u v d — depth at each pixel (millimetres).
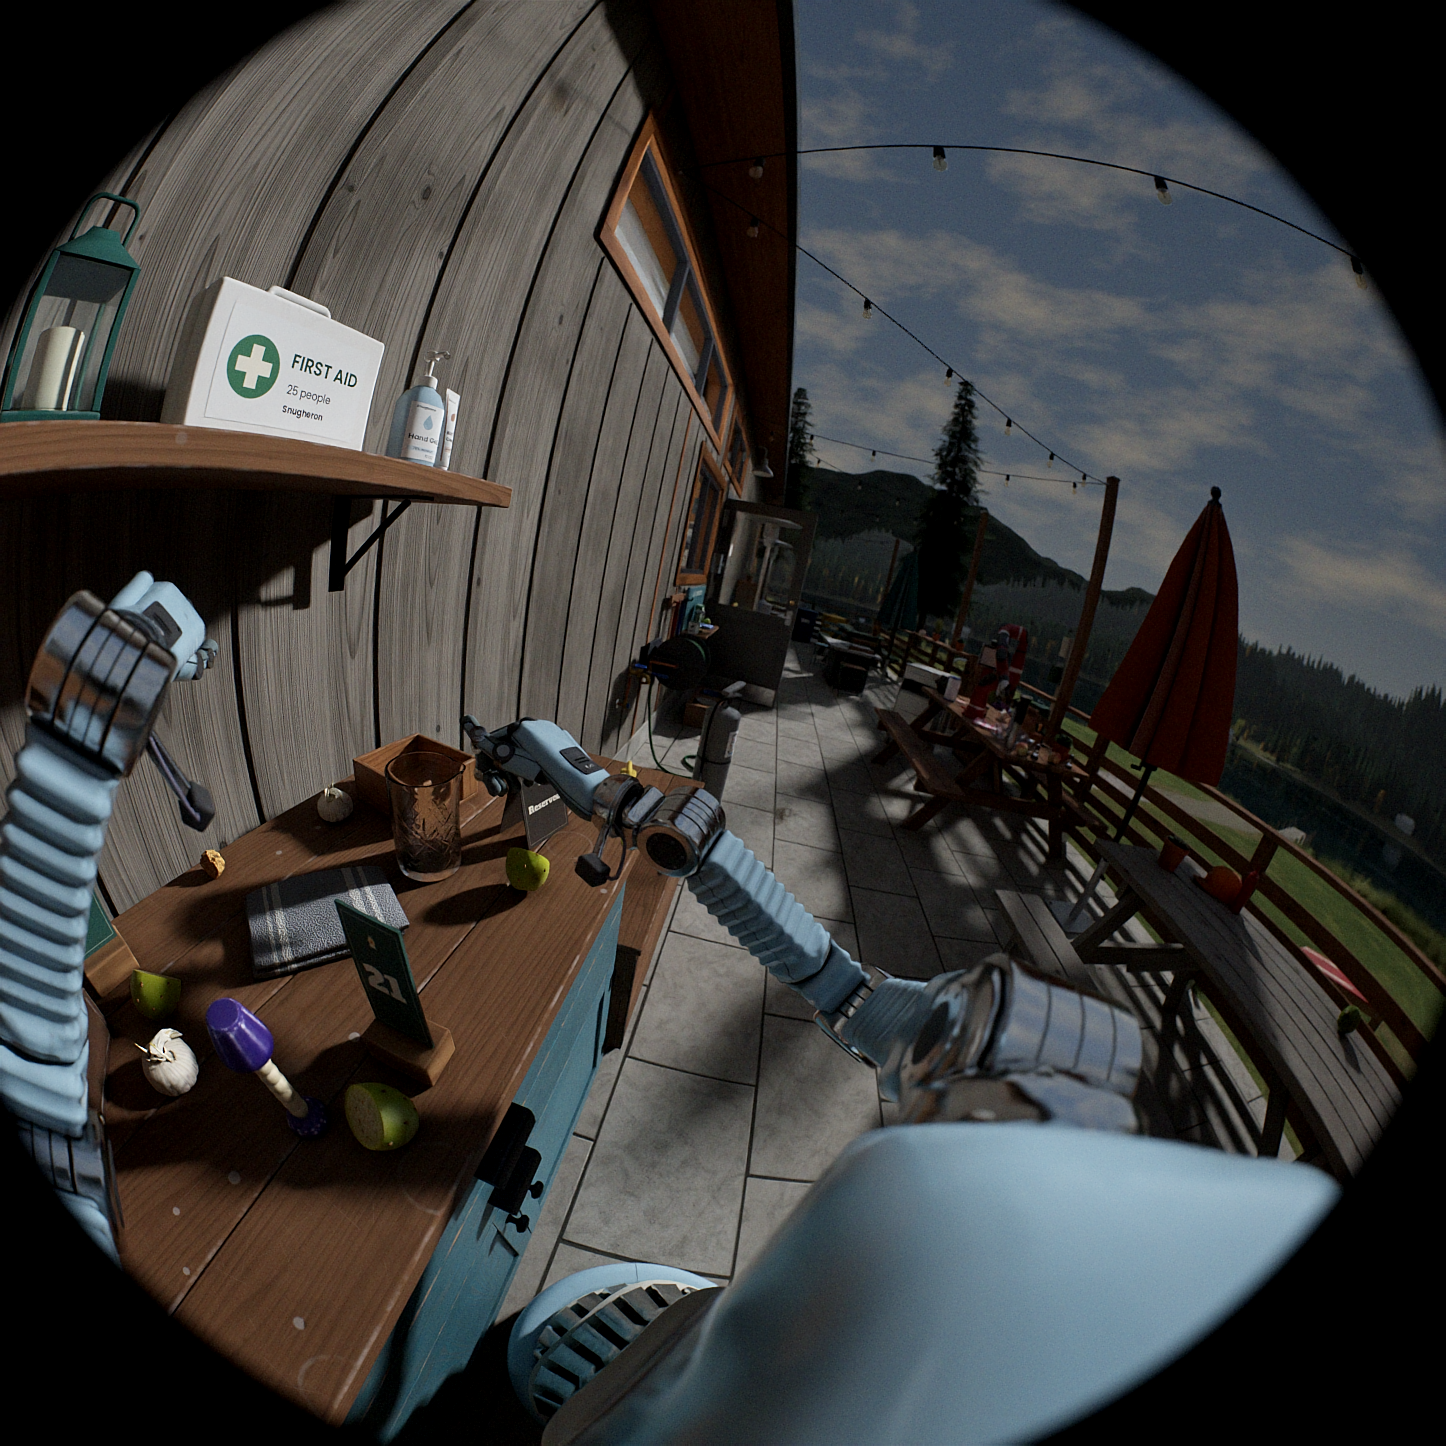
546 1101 540
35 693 55
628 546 2087
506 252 643
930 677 4256
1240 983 599
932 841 2824
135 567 263
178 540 315
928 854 2653
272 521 457
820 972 414
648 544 2389
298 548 521
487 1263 331
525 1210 485
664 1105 1029
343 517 562
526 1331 285
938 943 1865
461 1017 370
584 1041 796
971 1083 114
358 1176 182
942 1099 117
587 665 1968
